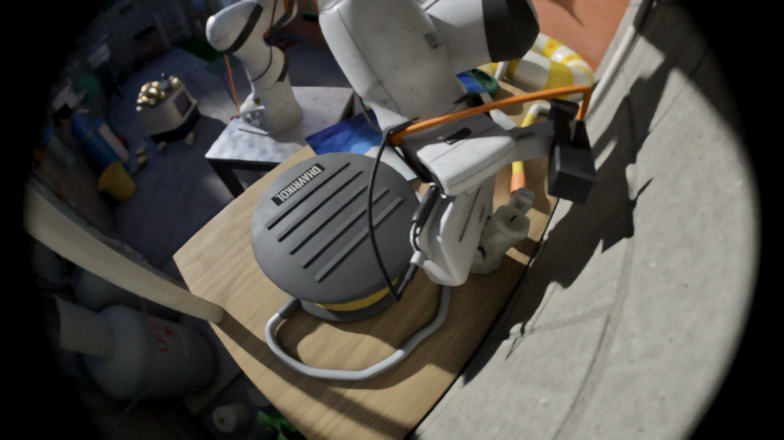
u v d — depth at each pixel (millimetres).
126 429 330
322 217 250
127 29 2084
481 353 280
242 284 322
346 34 149
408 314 317
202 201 1299
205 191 1337
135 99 2099
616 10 654
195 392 663
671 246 83
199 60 2495
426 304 324
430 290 335
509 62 611
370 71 165
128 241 1115
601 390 76
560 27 947
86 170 1004
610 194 207
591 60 954
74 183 792
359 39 149
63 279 392
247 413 755
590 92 120
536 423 99
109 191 1103
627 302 100
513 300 319
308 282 216
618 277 125
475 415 165
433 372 279
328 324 305
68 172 748
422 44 153
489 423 139
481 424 146
